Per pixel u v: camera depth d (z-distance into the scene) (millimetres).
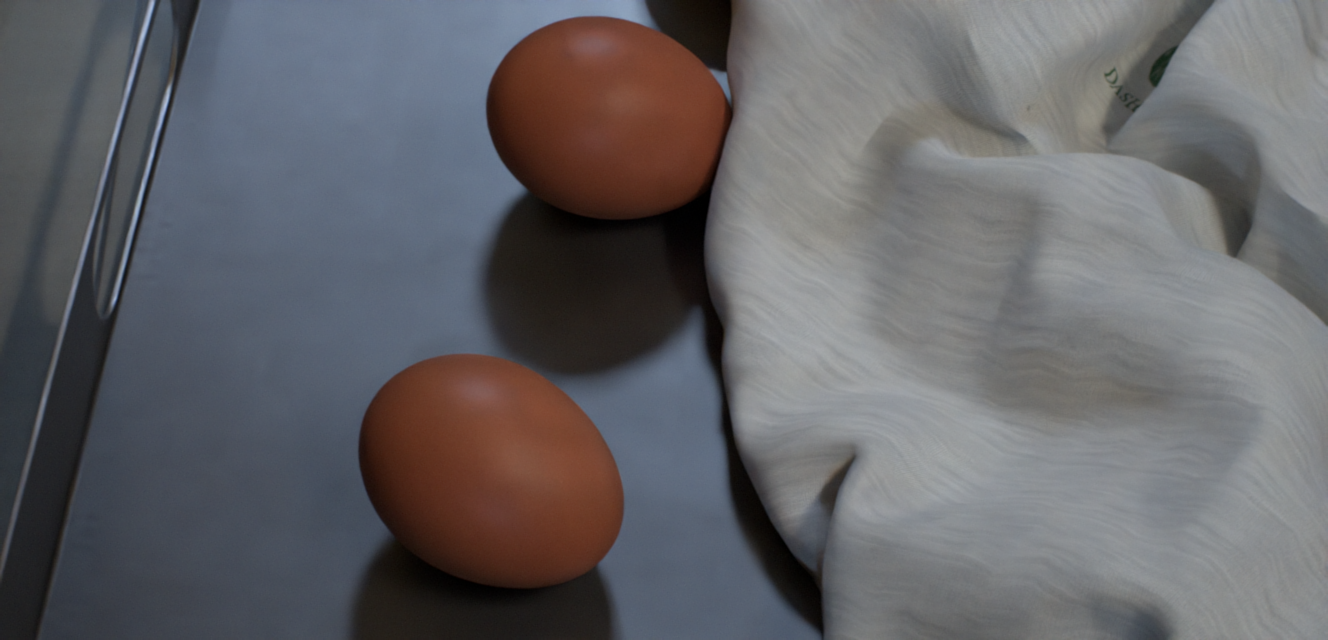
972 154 651
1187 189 646
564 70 640
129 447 636
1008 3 654
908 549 578
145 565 618
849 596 583
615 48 643
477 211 674
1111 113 680
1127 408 601
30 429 642
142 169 686
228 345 652
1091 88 680
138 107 697
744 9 661
